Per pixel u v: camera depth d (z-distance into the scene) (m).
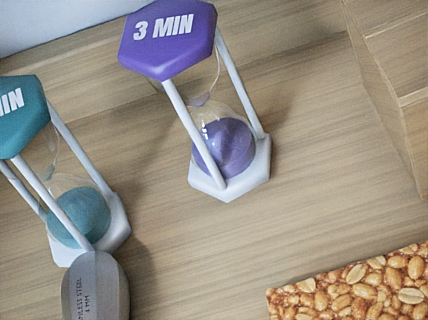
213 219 0.456
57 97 0.511
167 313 0.432
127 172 0.492
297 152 0.464
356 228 0.427
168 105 0.512
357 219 0.430
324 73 0.490
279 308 0.398
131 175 0.490
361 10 0.402
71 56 0.489
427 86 0.366
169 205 0.470
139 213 0.473
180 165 0.483
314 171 0.454
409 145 0.391
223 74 0.513
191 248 0.449
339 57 0.494
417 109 0.374
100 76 0.503
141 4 0.492
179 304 0.432
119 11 0.494
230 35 0.494
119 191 0.486
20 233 0.490
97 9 0.490
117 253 0.462
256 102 0.493
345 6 0.414
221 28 0.489
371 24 0.395
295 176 0.456
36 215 0.494
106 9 0.491
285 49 0.507
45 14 0.488
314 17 0.492
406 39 0.384
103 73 0.502
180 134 0.497
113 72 0.502
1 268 0.480
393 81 0.373
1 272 0.478
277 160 0.465
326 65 0.493
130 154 0.499
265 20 0.489
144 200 0.477
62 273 0.465
